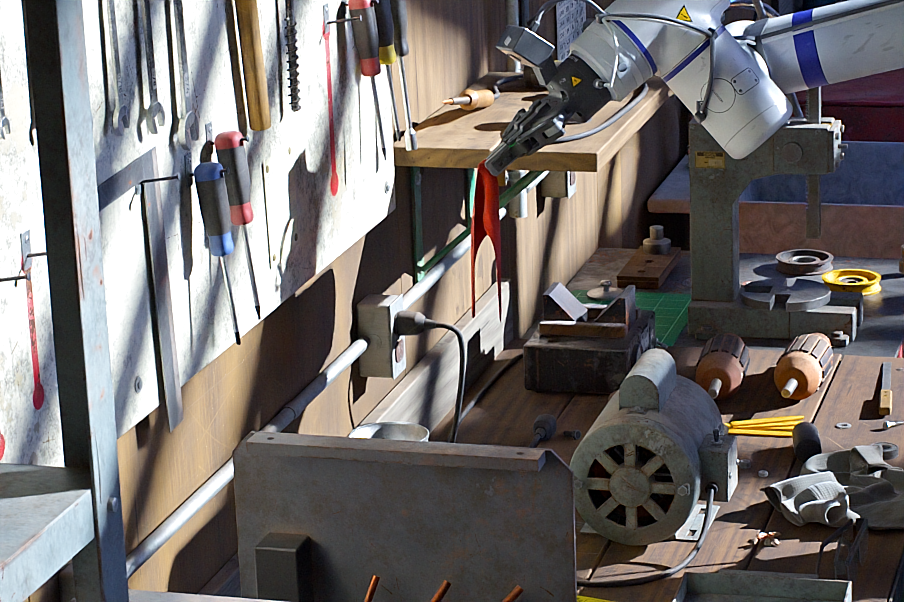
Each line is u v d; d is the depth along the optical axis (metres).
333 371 3.274
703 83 3.121
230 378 2.970
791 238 5.080
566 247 4.551
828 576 3.118
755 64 3.146
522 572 2.350
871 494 3.333
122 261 2.597
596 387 3.806
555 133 3.084
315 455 2.348
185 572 2.858
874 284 4.424
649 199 5.139
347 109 3.269
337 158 3.239
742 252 5.118
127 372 2.621
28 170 2.379
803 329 4.176
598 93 3.116
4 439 2.353
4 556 1.380
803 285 4.252
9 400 2.360
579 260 4.652
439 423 3.728
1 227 2.329
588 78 3.109
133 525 2.710
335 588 2.409
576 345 3.805
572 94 3.106
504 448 2.318
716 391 3.692
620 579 3.135
